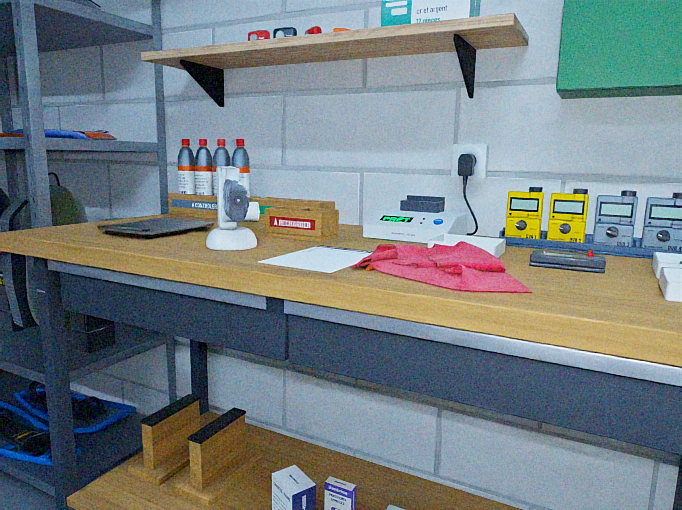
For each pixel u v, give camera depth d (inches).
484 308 25.90
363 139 54.16
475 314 26.16
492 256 33.48
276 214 45.64
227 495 51.75
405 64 50.79
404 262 34.41
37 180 52.27
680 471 42.85
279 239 44.83
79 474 62.27
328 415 61.71
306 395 62.80
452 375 29.77
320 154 56.81
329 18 53.82
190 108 64.31
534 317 24.83
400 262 34.44
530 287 29.49
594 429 26.59
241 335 36.80
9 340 67.09
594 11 37.39
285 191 59.66
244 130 60.99
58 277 47.84
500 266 32.34
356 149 54.71
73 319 63.40
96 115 72.43
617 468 47.41
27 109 50.98
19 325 66.04
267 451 59.61
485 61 47.31
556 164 45.85
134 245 40.47
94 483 53.21
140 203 71.03
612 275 33.08
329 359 33.59
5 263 62.91
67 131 66.13
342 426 61.00
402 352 31.05
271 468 56.38
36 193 52.39
